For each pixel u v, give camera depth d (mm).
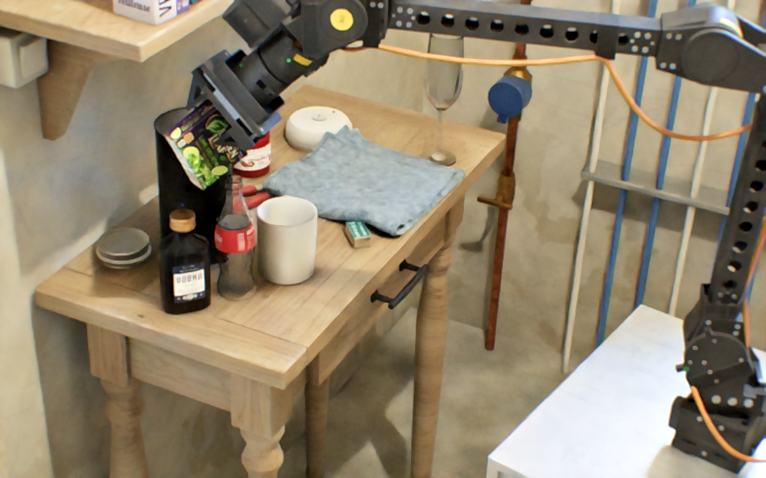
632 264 2889
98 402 2036
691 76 1438
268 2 1474
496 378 2997
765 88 1432
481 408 2905
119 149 1902
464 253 3077
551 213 2921
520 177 2914
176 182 1766
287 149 2144
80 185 1839
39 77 1686
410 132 2212
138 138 1939
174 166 1755
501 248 2939
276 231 1765
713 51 1421
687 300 2870
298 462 2735
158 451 2253
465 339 3119
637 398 1796
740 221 1550
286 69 1513
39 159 1741
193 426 2345
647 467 1680
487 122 2887
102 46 1510
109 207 1919
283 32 1507
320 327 1733
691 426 1684
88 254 1859
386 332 3118
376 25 1466
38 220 1774
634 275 2900
